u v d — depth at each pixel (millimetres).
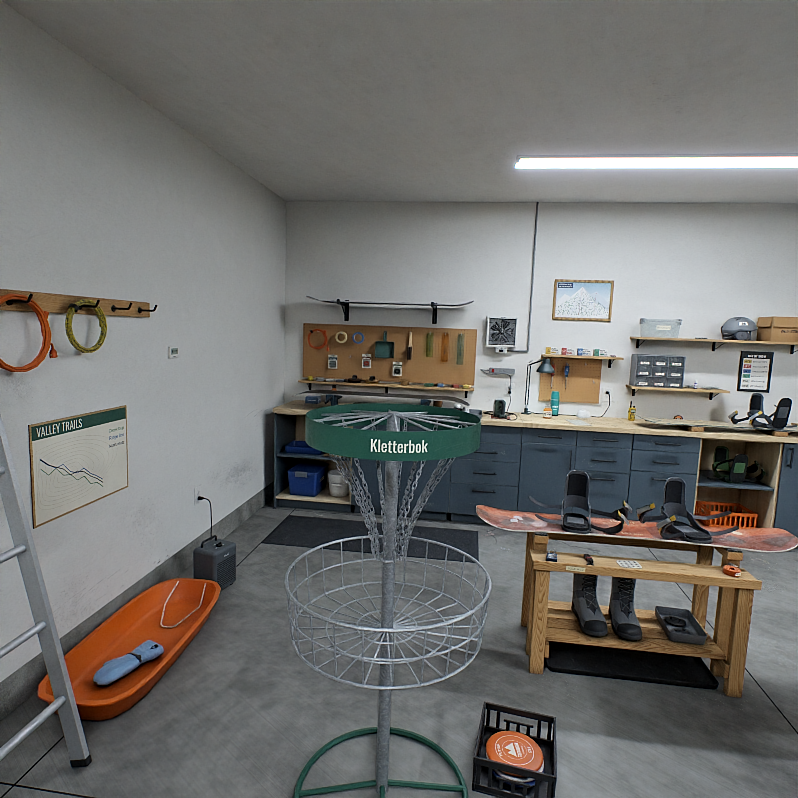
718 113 2710
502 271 4748
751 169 3564
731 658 2410
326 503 4703
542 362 4366
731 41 2058
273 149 3514
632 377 4605
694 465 4179
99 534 2645
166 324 3126
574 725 2215
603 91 2515
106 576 2714
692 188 4058
